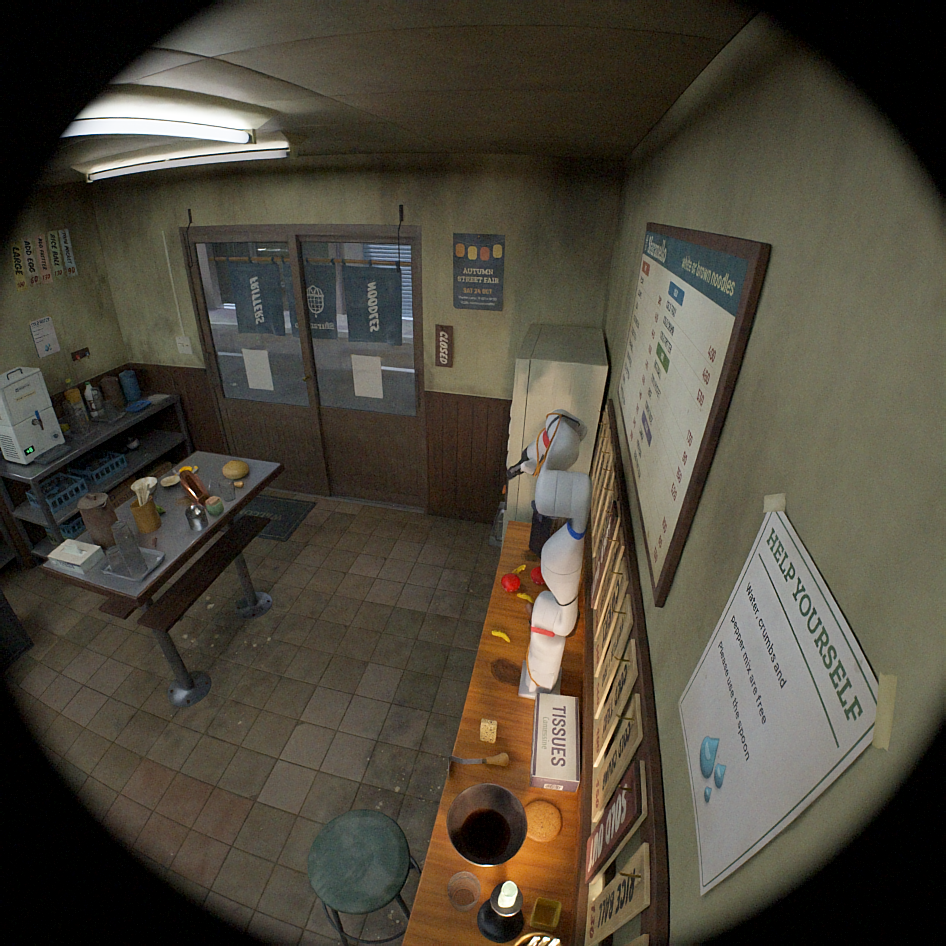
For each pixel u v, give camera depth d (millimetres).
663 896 416
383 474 3545
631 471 1096
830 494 297
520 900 718
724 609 443
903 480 226
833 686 254
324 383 6240
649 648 715
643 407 968
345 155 2446
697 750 441
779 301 406
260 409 3406
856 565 258
